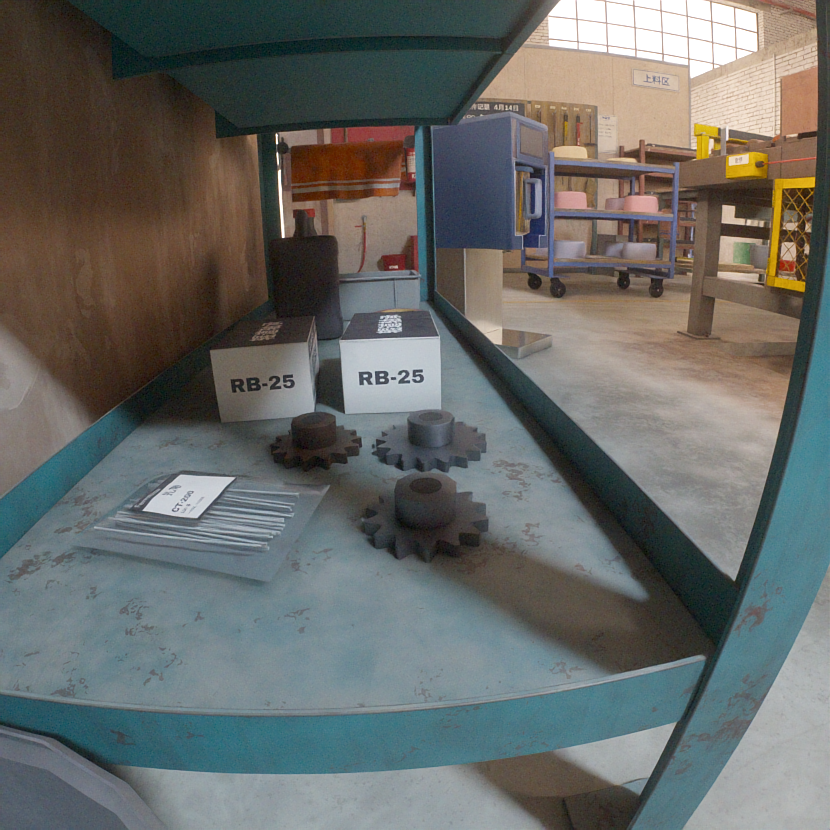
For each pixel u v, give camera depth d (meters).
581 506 0.388
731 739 0.208
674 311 2.583
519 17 0.443
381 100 0.781
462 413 0.599
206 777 0.342
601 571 0.308
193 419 0.605
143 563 0.323
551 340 1.787
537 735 0.189
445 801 0.329
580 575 0.306
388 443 0.495
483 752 0.190
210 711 0.170
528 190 1.553
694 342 1.842
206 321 1.011
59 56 0.437
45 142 0.438
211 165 1.029
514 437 0.526
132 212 0.664
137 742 0.174
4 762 0.135
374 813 0.320
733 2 7.060
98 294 0.575
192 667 0.237
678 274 5.077
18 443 0.410
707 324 1.902
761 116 5.162
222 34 0.446
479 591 0.298
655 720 0.196
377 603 0.291
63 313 0.496
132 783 0.326
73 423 0.511
